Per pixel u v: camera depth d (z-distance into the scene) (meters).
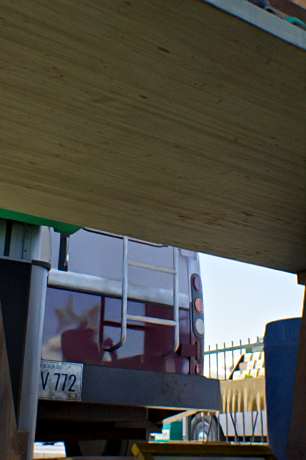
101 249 2.977
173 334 3.076
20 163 1.129
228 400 4.948
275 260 1.676
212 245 1.564
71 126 0.994
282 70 0.834
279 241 1.522
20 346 1.707
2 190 1.252
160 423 3.364
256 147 1.049
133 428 3.049
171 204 1.305
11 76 0.862
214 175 1.161
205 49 0.794
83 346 2.770
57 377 2.541
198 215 1.363
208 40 0.776
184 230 1.460
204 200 1.280
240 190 1.226
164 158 1.097
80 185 1.219
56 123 0.985
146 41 0.781
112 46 0.792
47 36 0.775
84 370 2.638
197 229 1.451
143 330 2.978
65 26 0.756
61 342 2.715
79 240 2.921
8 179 1.199
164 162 1.112
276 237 1.494
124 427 3.264
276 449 1.977
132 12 0.729
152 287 3.081
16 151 1.083
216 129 0.993
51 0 0.712
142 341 2.956
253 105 0.921
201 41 0.778
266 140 1.025
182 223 1.414
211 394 2.987
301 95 0.892
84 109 0.942
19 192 1.260
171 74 0.849
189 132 1.004
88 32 0.766
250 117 0.955
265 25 0.760
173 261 3.083
